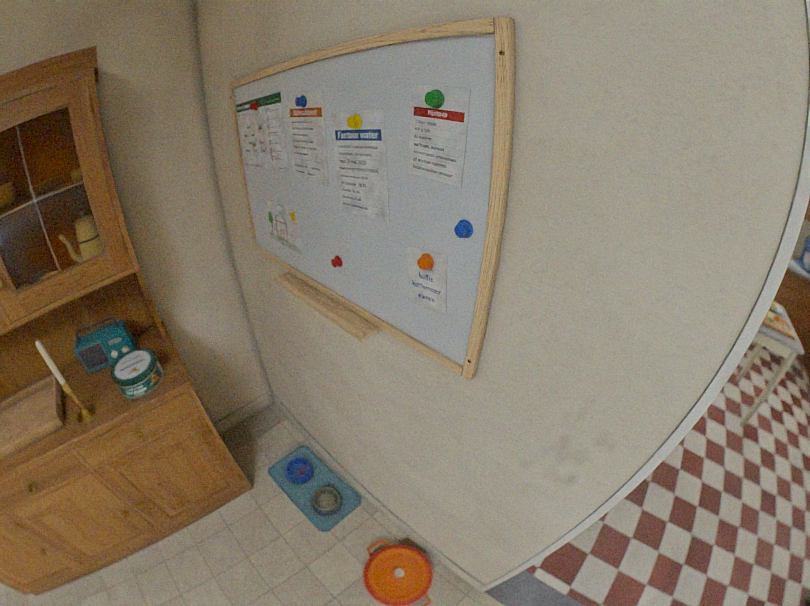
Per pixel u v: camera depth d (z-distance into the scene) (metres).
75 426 0.785
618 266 0.332
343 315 0.804
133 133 0.991
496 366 0.552
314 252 0.864
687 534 0.806
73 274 0.798
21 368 0.875
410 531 1.189
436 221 0.525
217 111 1.061
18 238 0.778
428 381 0.721
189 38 0.969
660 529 0.911
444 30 0.358
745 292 0.199
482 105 0.382
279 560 1.147
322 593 1.011
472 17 0.336
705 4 0.121
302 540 1.244
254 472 1.575
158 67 0.945
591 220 0.342
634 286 0.321
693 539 0.762
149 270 1.234
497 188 0.411
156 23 0.853
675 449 1.274
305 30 0.573
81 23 0.658
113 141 0.948
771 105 0.113
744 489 0.800
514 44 0.314
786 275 1.420
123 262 0.913
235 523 1.300
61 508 0.731
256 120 0.841
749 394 1.337
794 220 0.127
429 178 0.501
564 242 0.382
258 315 1.519
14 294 0.659
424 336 0.656
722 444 1.137
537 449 0.532
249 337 1.727
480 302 0.508
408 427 0.867
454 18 0.355
